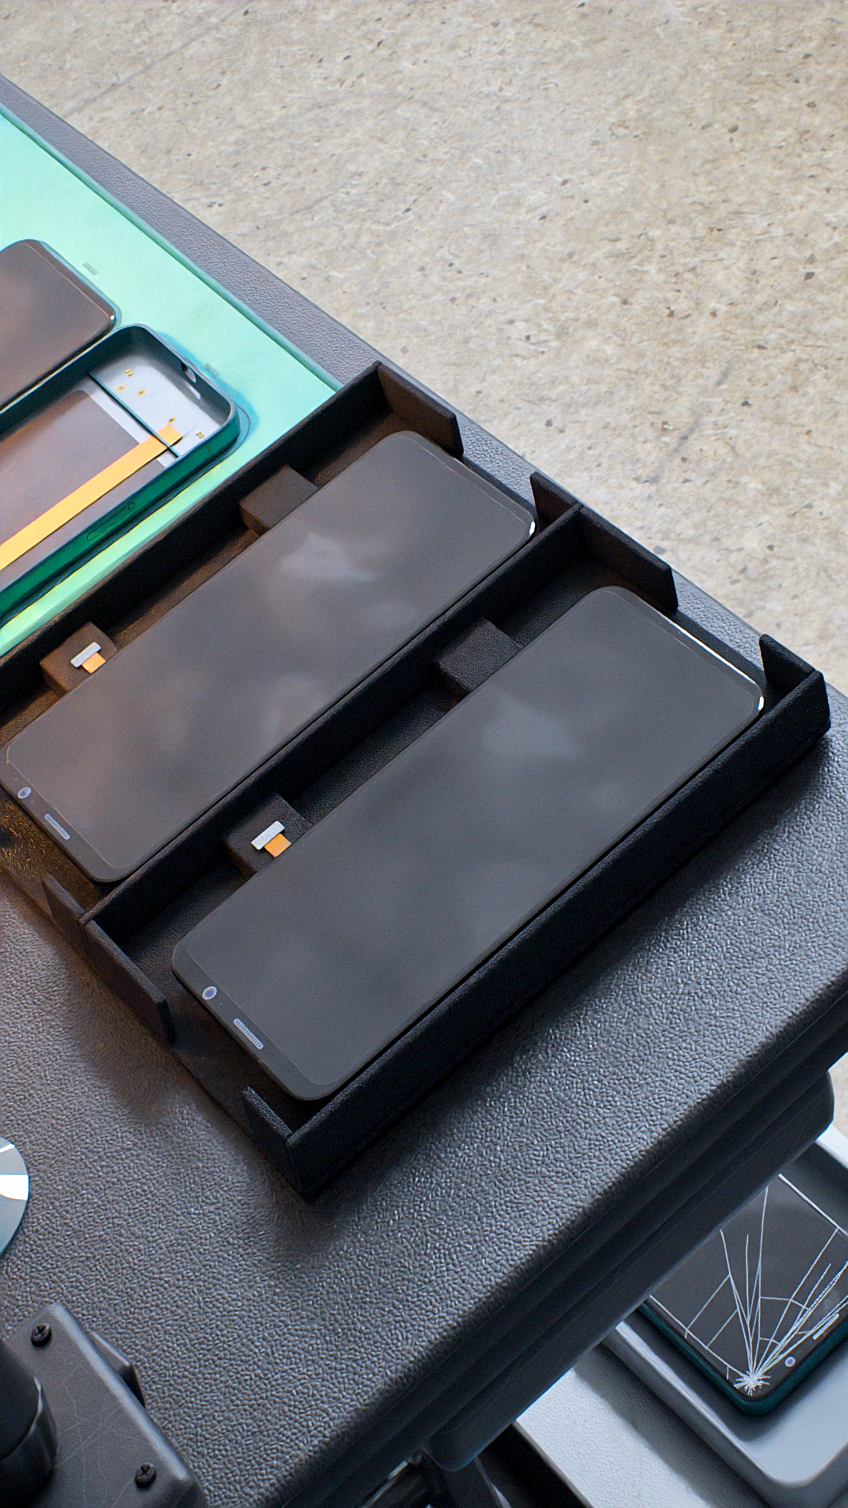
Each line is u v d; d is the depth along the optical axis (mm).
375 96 4033
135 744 867
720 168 3704
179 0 4351
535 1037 770
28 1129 799
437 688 860
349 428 948
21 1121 802
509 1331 725
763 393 3396
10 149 1114
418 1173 752
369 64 4090
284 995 785
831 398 3357
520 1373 738
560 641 844
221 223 3936
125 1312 749
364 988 779
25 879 857
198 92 4168
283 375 972
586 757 811
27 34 4413
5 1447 672
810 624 3129
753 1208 1275
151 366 994
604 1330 749
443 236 3774
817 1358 1223
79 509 952
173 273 1029
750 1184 762
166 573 926
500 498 893
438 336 3639
